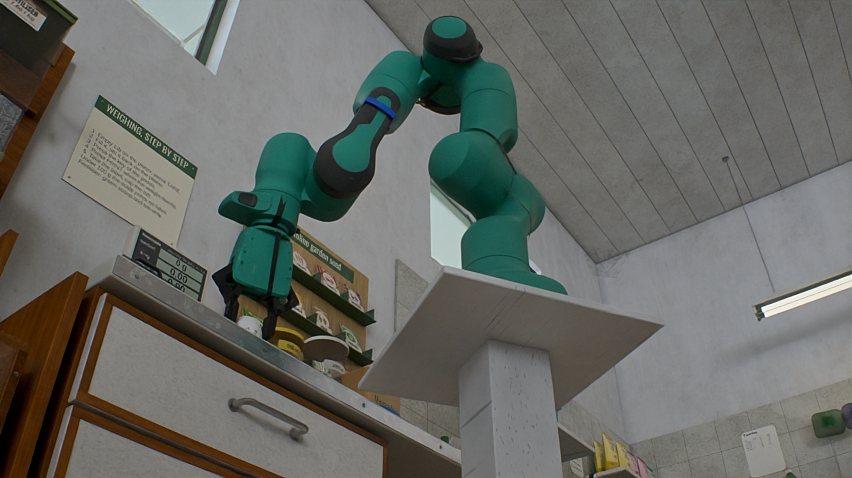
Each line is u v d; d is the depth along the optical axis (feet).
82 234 5.055
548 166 14.009
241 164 6.951
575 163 13.942
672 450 13.128
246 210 3.657
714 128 13.173
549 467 2.884
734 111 12.824
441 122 11.777
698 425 13.066
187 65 6.790
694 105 12.724
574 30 11.461
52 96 5.250
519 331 3.120
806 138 13.347
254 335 3.267
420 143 10.745
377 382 3.498
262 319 6.238
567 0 11.007
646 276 15.598
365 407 3.768
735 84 12.312
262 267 3.596
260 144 7.337
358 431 3.729
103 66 5.827
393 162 9.750
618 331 3.133
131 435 2.572
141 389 2.696
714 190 14.587
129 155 5.716
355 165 3.666
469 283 2.823
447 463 4.307
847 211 13.356
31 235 4.680
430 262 9.564
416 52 11.819
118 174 5.542
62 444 2.324
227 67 7.336
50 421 2.422
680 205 14.954
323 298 7.121
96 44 5.842
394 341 3.180
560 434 9.237
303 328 6.645
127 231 5.432
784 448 11.841
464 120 4.196
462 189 3.788
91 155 5.371
